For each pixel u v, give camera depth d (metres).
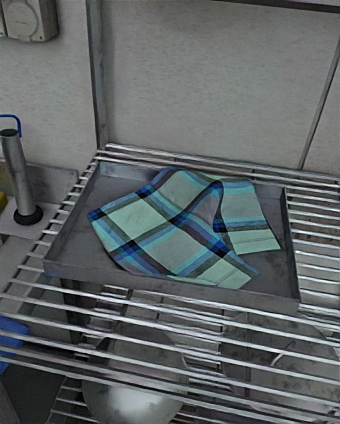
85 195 0.601
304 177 0.764
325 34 0.601
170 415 0.721
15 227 0.849
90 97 0.745
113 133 0.785
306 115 0.686
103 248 0.529
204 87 0.689
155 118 0.745
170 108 0.727
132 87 0.716
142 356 0.735
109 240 0.539
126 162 0.716
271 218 0.602
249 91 0.679
